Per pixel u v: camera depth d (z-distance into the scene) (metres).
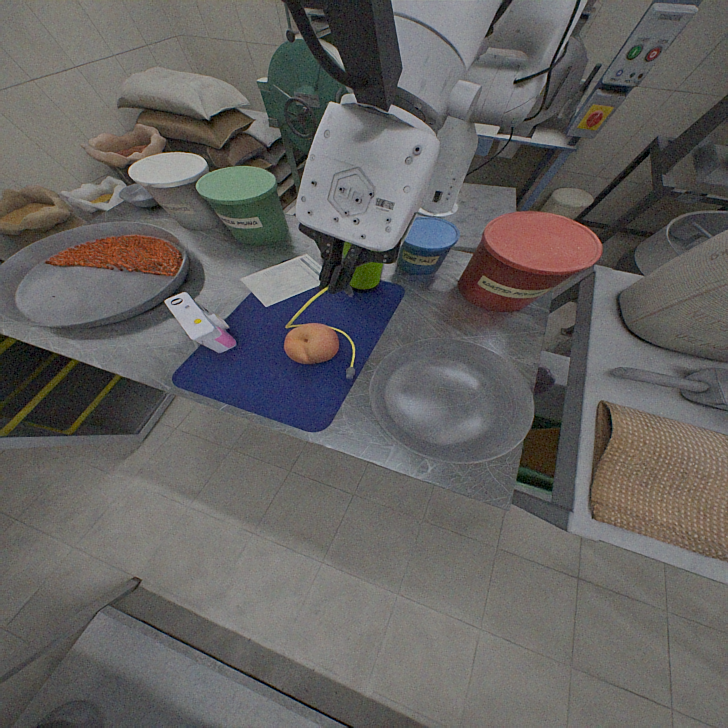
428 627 0.831
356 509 0.988
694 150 1.088
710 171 0.955
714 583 0.891
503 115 0.456
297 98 1.068
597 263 1.664
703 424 0.306
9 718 0.732
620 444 0.275
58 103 1.177
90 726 0.615
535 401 0.683
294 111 1.198
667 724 0.738
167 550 0.922
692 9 0.649
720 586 0.887
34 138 1.162
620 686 0.773
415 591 0.874
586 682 0.776
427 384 0.368
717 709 0.752
